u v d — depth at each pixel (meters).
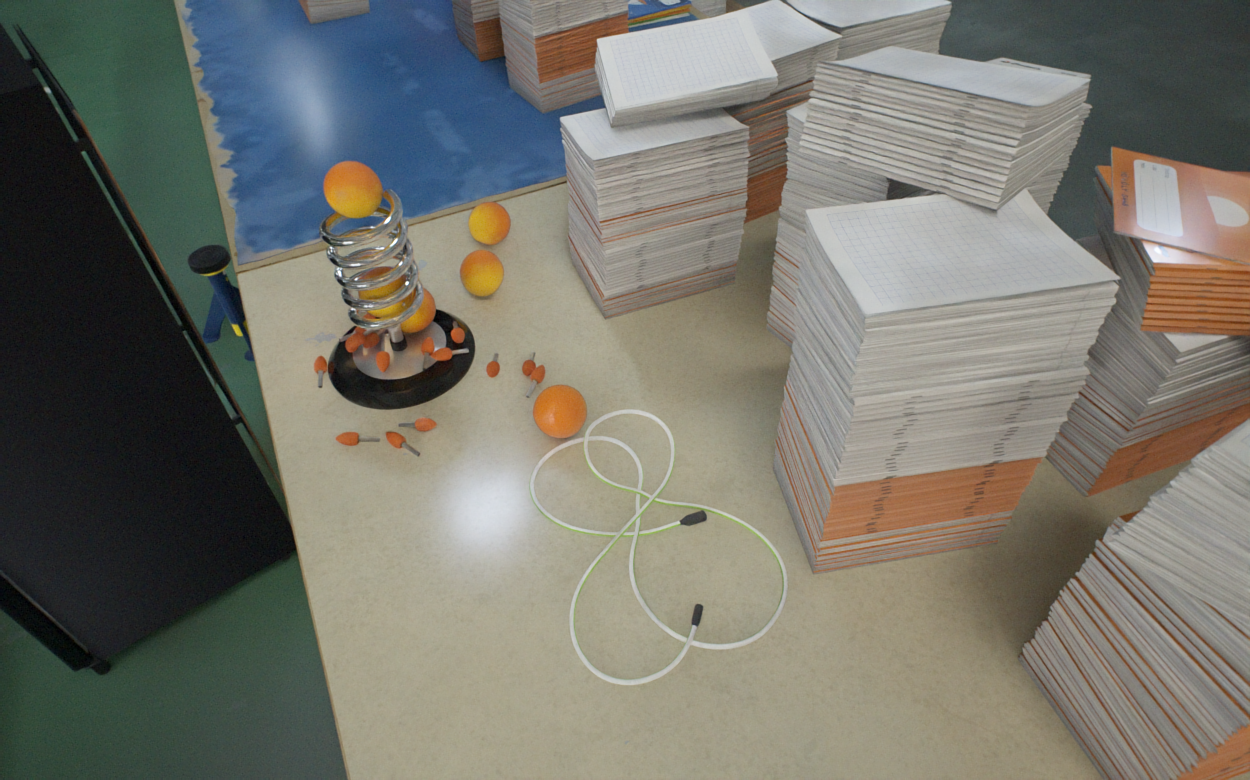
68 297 1.254
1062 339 0.764
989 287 0.733
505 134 1.795
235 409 1.651
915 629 0.928
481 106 1.895
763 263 1.429
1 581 1.453
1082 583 0.772
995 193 0.811
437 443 1.157
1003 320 0.740
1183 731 0.695
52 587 1.522
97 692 1.700
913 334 0.734
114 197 1.471
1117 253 0.906
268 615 1.813
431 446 1.154
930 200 0.843
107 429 1.414
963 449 0.847
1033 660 0.870
